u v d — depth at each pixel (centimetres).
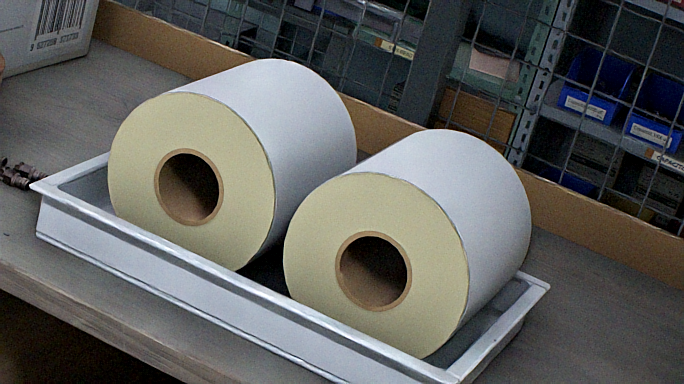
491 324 80.3
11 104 93.6
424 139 75.7
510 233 73.8
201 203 77.8
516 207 75.0
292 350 71.8
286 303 70.7
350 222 70.8
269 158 72.2
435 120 177.8
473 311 71.4
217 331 73.2
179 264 73.6
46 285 73.6
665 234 92.3
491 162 75.2
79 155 88.8
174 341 71.3
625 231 93.5
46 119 92.7
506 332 73.8
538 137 434.8
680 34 404.8
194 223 75.1
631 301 88.9
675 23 404.6
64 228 76.5
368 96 458.5
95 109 96.2
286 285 78.6
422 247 69.3
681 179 402.8
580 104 382.6
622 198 407.6
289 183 73.7
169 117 74.1
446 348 76.4
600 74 400.7
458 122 176.8
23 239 77.2
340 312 72.4
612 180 412.6
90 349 91.3
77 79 100.5
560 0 376.5
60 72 101.0
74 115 94.4
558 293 87.3
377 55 453.1
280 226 74.3
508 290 80.8
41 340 84.8
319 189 71.1
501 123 174.1
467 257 68.5
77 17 101.9
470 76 393.4
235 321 72.9
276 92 76.3
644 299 89.7
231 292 72.6
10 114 92.1
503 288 80.9
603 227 94.2
